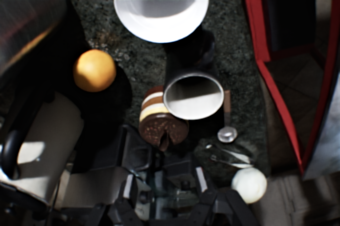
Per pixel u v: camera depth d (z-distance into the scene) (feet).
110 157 1.263
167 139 1.081
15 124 0.698
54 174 0.970
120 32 0.950
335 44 0.921
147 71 1.128
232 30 0.922
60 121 1.057
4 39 0.474
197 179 0.622
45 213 1.667
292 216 6.526
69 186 1.265
